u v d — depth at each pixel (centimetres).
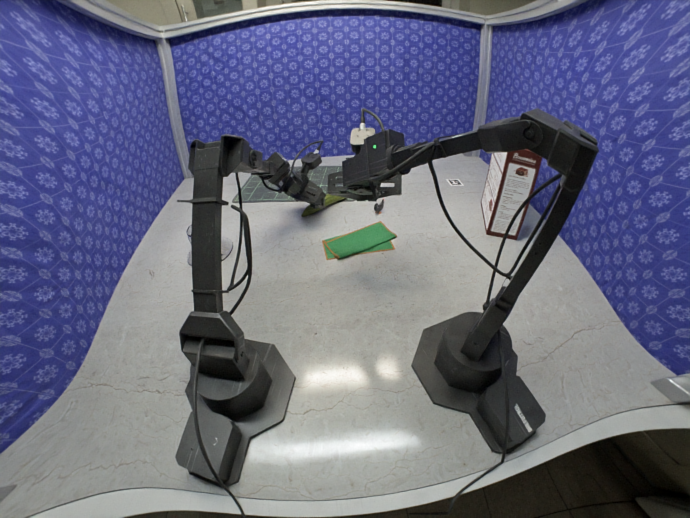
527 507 78.3
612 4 48.0
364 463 39.0
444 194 100.1
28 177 40.1
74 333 47.0
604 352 48.5
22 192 39.2
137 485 32.1
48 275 42.2
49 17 47.3
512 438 34.9
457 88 109.7
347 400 47.5
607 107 50.1
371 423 44.2
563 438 37.0
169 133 101.2
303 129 117.7
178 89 94.2
